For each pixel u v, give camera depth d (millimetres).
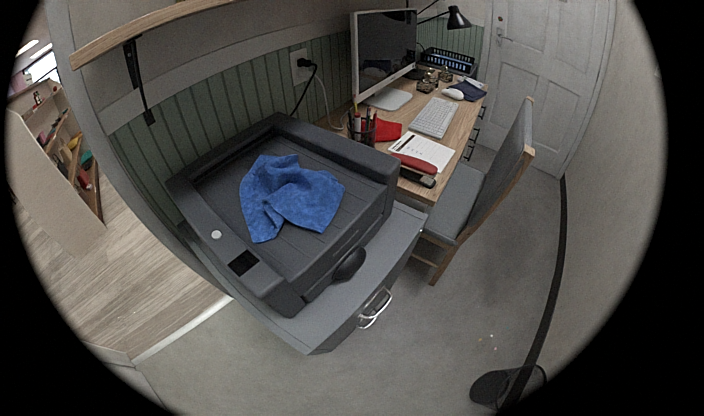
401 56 949
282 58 668
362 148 493
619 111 554
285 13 604
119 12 248
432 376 510
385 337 761
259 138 567
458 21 891
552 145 1364
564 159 1303
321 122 888
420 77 1186
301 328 342
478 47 1468
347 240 394
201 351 604
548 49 1059
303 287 333
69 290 497
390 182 454
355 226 396
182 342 615
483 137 1828
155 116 424
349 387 521
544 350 332
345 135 816
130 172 396
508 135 704
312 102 847
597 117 861
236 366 577
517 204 1306
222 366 557
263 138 578
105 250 963
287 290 293
